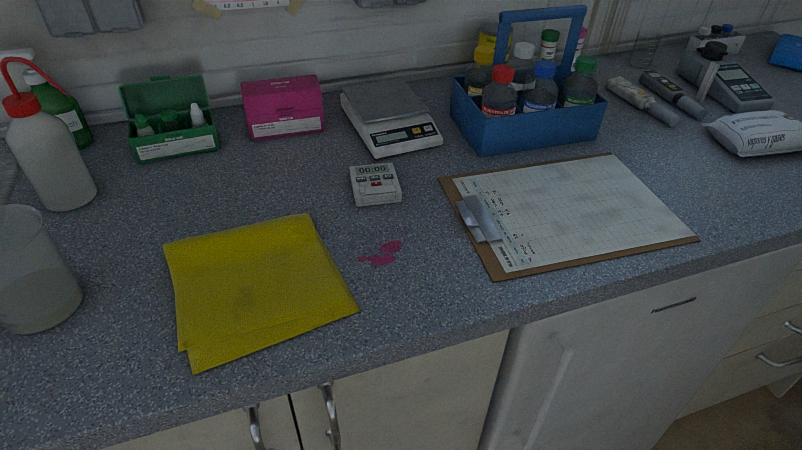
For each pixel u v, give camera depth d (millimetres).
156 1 821
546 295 638
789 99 1052
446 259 681
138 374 541
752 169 858
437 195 783
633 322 797
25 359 551
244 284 631
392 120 885
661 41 1239
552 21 1098
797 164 873
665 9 1180
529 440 868
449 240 709
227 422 626
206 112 866
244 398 546
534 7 1061
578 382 879
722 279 806
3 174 791
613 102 1023
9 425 496
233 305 606
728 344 1017
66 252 673
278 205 756
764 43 1275
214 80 933
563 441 1058
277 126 879
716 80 1024
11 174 789
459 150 878
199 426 612
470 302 627
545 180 813
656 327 840
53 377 536
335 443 660
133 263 661
